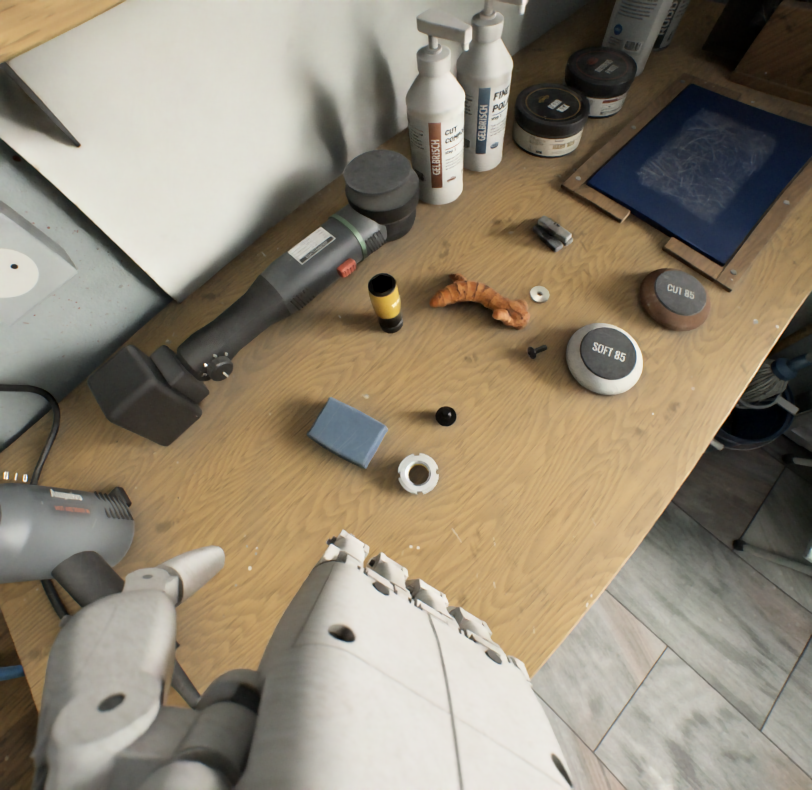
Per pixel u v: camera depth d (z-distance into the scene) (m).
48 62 0.277
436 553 0.370
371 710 0.063
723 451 1.206
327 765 0.052
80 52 0.285
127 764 0.059
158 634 0.083
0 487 0.289
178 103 0.354
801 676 0.973
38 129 0.295
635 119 0.555
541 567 0.355
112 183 0.357
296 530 0.390
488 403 0.420
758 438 1.028
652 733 0.957
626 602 1.079
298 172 0.514
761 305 0.430
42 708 0.070
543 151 0.535
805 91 0.535
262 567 0.379
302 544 0.384
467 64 0.421
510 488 0.386
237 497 0.408
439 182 0.492
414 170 0.497
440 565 0.365
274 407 0.442
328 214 0.543
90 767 0.058
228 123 0.402
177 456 0.431
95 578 0.320
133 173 0.366
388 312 0.418
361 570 0.130
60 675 0.070
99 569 0.328
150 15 0.299
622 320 0.440
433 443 0.410
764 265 0.449
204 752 0.059
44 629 0.372
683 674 0.997
